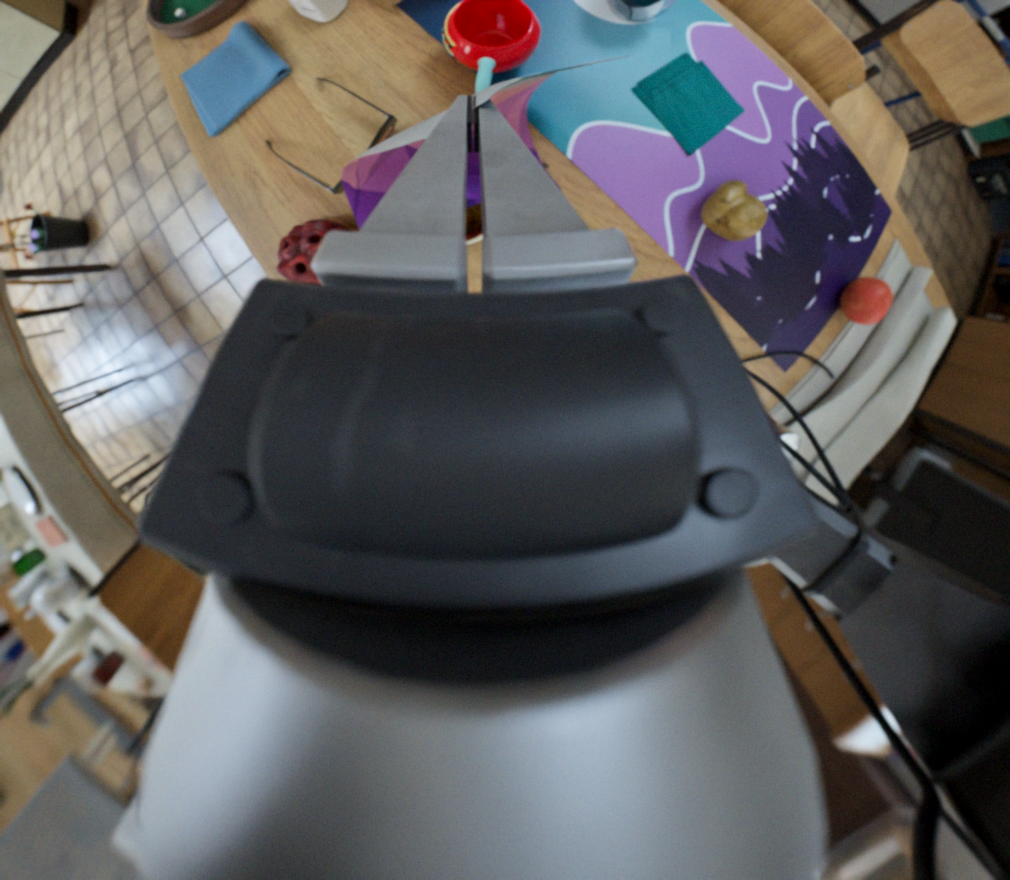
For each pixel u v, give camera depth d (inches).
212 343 35.27
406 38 17.17
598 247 2.19
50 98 52.58
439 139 4.32
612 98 15.61
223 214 42.40
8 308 15.15
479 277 13.25
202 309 37.22
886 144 21.44
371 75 16.54
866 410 6.95
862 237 12.03
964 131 34.90
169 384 31.53
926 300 9.08
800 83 15.56
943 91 15.92
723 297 12.08
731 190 12.14
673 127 14.88
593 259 2.08
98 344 32.70
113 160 45.87
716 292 12.21
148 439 25.57
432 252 2.19
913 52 17.55
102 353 32.06
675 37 16.66
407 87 16.24
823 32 14.79
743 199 11.81
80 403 18.72
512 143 4.18
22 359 12.43
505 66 13.84
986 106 11.71
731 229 11.23
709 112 14.99
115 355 32.34
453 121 4.92
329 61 16.94
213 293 38.22
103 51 55.48
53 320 33.12
